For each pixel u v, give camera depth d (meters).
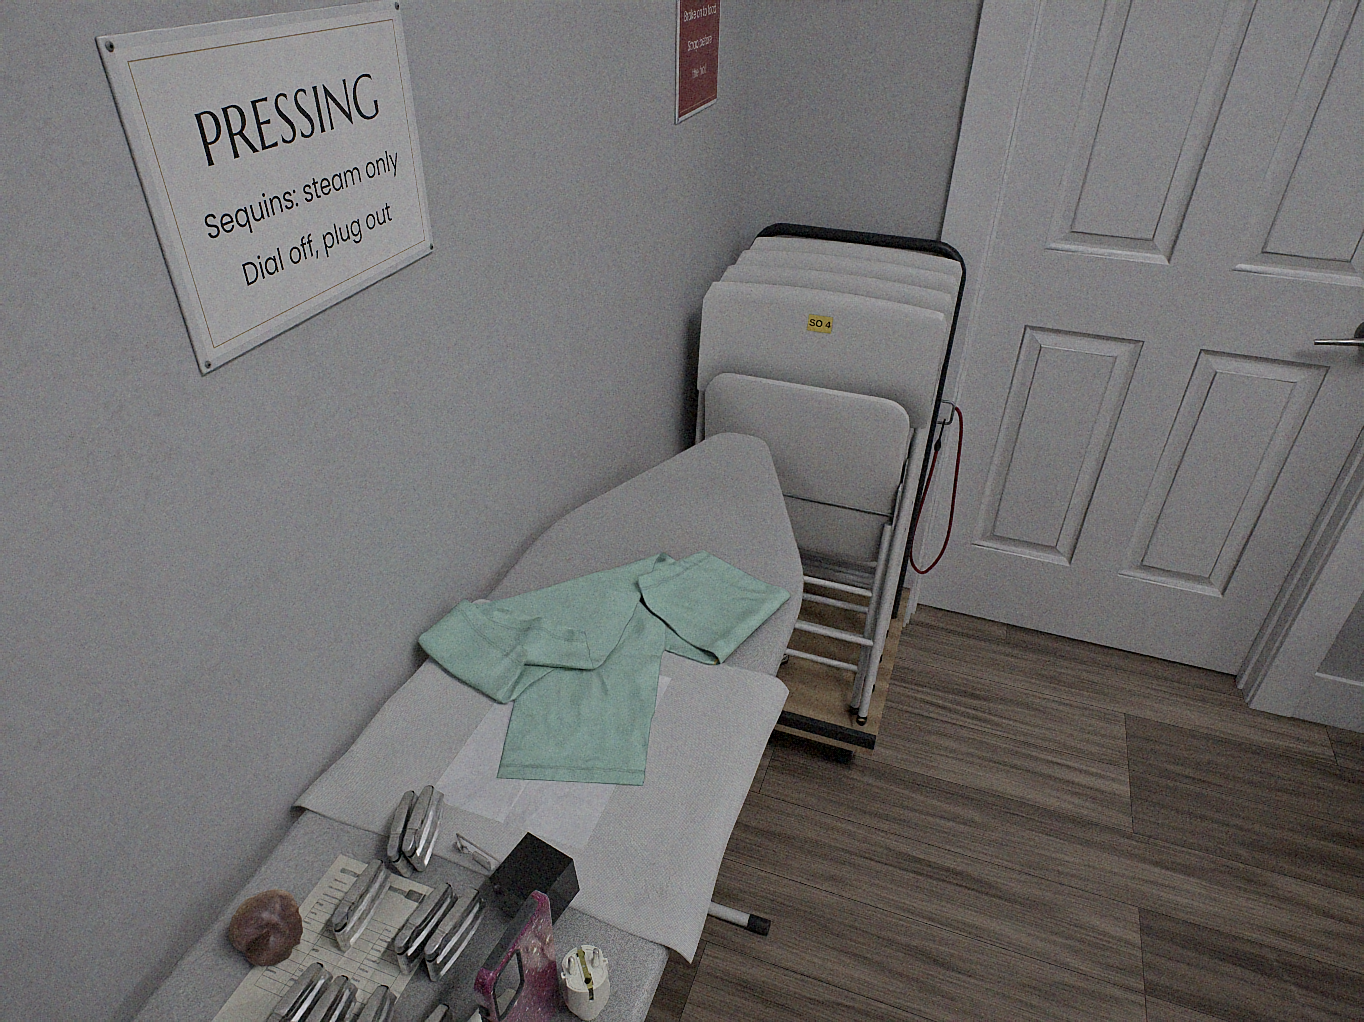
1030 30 1.615
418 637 1.048
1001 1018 1.561
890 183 1.838
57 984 0.663
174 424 0.659
